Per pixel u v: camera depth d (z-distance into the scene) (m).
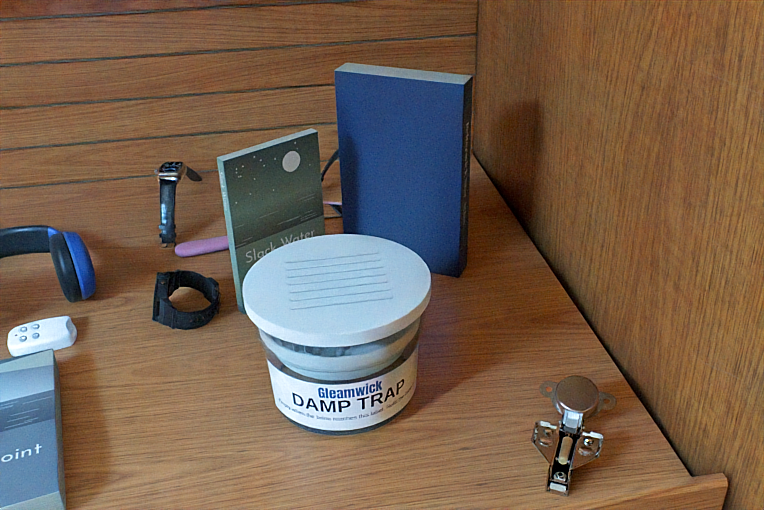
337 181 1.092
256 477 0.615
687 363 0.611
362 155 0.837
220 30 1.035
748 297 0.521
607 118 0.709
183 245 0.917
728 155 0.527
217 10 1.022
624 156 0.683
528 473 0.614
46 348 0.757
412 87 0.777
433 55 1.104
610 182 0.716
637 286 0.684
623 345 0.725
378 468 0.621
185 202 1.042
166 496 0.600
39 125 1.053
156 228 0.980
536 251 0.915
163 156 1.105
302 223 0.818
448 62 1.113
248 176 0.750
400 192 0.841
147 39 1.024
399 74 0.785
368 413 0.639
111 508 0.590
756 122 0.493
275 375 0.641
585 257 0.794
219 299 0.803
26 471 0.592
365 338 0.586
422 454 0.634
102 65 1.030
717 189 0.545
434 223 0.843
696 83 0.557
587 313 0.804
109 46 1.020
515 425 0.662
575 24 0.758
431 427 0.661
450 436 0.651
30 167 1.079
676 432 0.641
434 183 0.820
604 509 0.548
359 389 0.621
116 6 0.998
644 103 0.636
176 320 0.769
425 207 0.838
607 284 0.747
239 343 0.768
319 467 0.623
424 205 0.837
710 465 0.593
